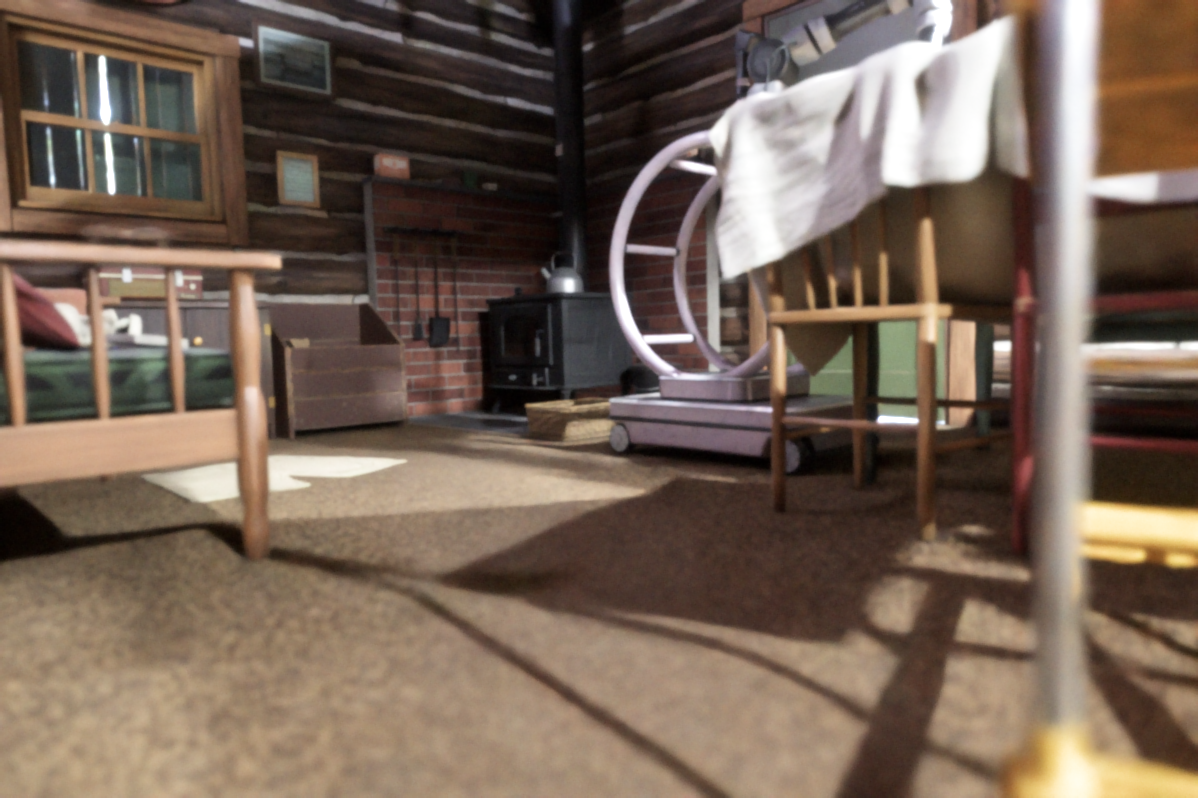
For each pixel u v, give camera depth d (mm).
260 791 716
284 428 3479
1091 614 1094
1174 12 579
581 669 960
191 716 866
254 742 805
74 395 1329
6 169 3083
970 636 1028
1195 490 1877
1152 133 948
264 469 1483
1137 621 1064
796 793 689
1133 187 1158
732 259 1690
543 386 3950
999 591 1200
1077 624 435
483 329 4530
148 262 1325
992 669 927
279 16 3815
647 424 2603
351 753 778
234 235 3668
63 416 1333
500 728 820
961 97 1294
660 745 776
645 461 2547
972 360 3183
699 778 717
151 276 3117
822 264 1824
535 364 3975
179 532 1740
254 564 1466
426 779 728
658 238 4275
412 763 756
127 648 1069
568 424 3074
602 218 4588
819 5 3583
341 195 4045
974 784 695
